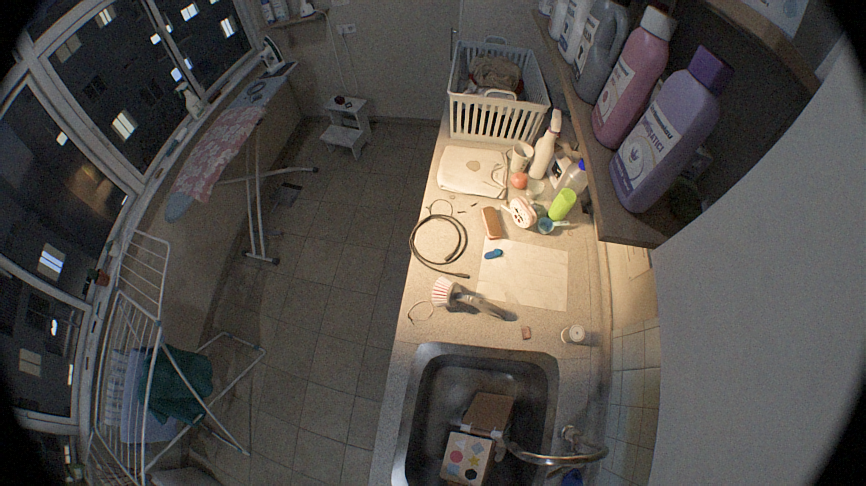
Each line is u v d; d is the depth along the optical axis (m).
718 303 0.123
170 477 0.670
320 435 1.250
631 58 0.307
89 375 0.441
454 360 0.825
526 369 0.764
